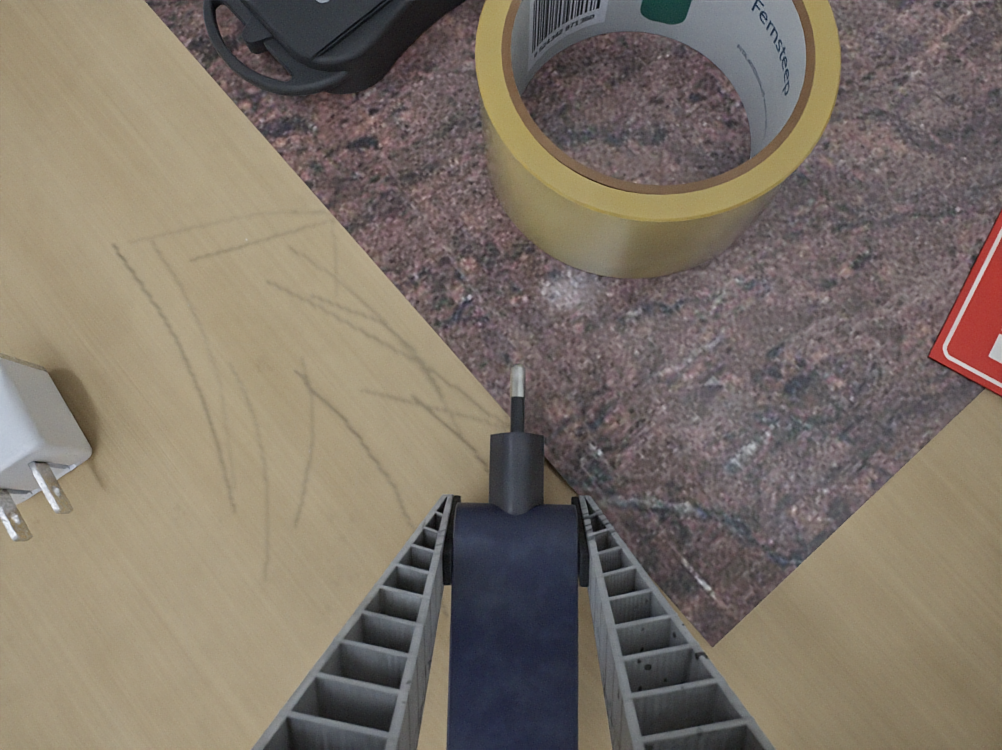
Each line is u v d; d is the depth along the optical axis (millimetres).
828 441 214
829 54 188
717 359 219
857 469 212
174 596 211
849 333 220
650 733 119
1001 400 217
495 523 173
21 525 198
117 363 225
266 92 240
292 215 233
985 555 209
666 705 118
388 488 216
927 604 206
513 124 186
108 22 248
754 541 209
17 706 206
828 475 212
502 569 170
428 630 143
